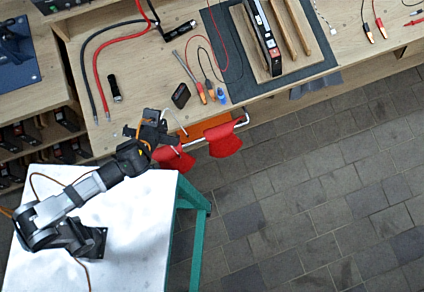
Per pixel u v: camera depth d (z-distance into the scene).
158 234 1.645
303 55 1.865
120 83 1.839
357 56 1.892
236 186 2.569
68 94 1.827
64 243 1.415
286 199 2.552
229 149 1.984
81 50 1.868
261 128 2.673
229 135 1.896
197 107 1.814
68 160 2.428
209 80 1.820
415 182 2.593
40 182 1.694
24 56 1.829
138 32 1.908
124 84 1.838
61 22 1.854
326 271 2.441
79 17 1.925
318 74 1.865
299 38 1.888
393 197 2.565
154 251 1.627
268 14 1.919
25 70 1.843
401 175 2.603
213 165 2.603
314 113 2.706
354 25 1.935
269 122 2.685
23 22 1.907
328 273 2.438
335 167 2.611
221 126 1.890
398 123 2.696
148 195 1.686
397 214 2.537
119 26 1.915
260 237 2.488
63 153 2.355
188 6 1.949
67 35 1.873
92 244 1.514
